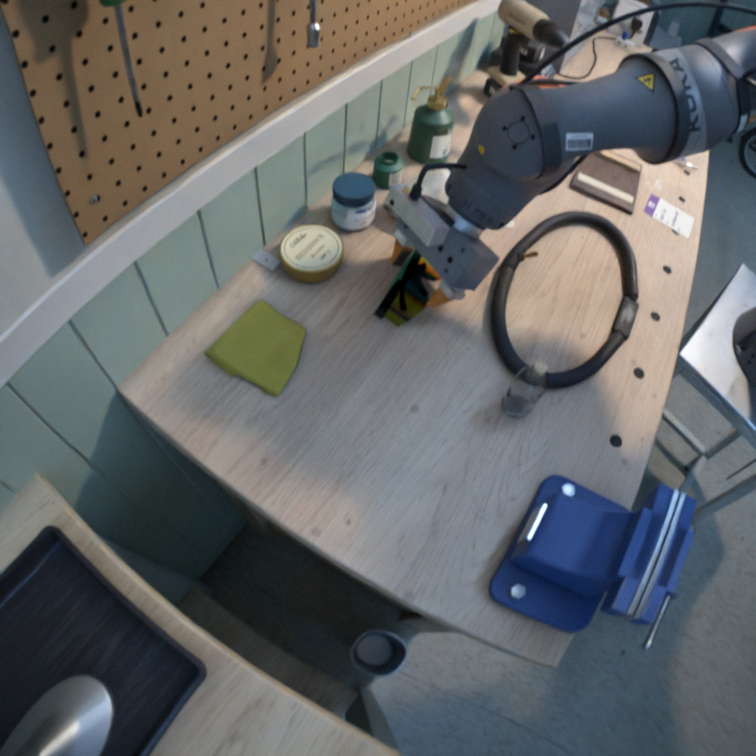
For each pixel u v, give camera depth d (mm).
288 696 361
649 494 441
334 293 698
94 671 340
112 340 524
